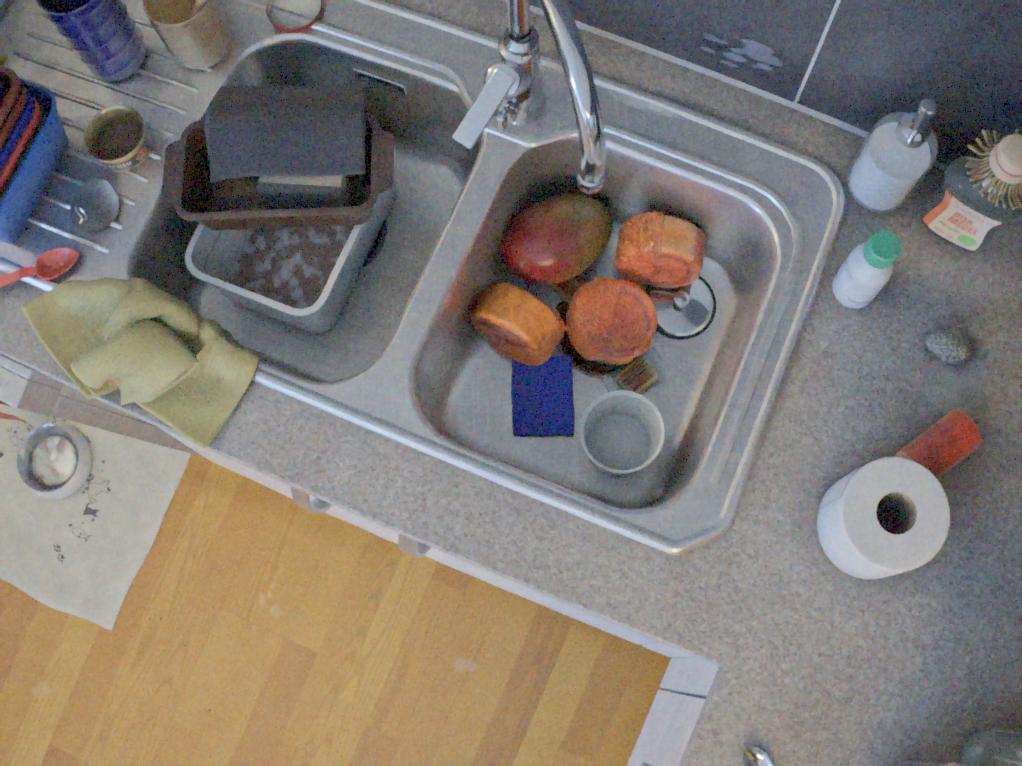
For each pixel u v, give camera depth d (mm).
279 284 1375
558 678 1972
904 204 1224
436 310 1191
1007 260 1209
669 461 1319
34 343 1185
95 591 2003
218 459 1745
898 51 1074
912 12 1006
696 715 1296
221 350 1153
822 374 1176
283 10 1279
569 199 1304
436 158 1413
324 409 1165
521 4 1039
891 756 1080
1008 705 1090
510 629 1993
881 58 1098
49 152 1187
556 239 1274
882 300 1196
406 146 1416
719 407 1175
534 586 1123
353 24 1276
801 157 1231
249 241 1387
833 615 1115
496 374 1349
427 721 1953
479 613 2000
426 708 1959
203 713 1954
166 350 1125
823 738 1085
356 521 1750
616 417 1336
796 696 1096
